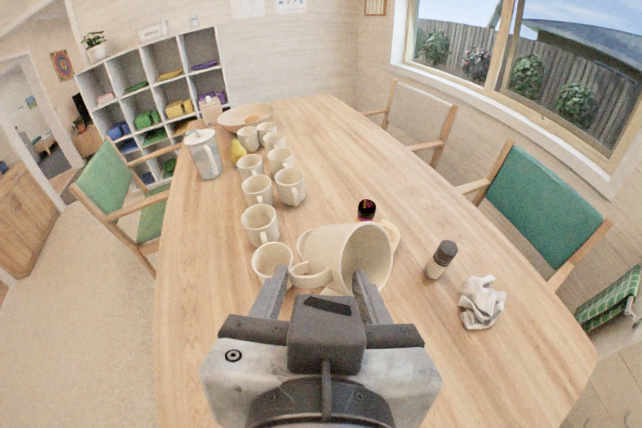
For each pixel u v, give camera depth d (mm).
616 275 516
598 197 589
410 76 1560
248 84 1985
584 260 690
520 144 944
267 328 110
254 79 1974
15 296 955
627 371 204
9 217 978
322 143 905
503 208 818
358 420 56
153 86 1363
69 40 1960
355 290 207
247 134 807
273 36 1752
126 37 1207
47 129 3958
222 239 563
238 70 1855
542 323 350
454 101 1286
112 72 1160
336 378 75
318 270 232
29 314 892
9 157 1072
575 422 321
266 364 84
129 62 1346
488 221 582
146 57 1248
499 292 408
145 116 1500
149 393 779
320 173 755
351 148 872
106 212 782
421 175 742
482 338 358
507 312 387
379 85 2004
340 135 955
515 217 765
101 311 1062
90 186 704
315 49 1973
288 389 68
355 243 290
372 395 69
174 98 1754
